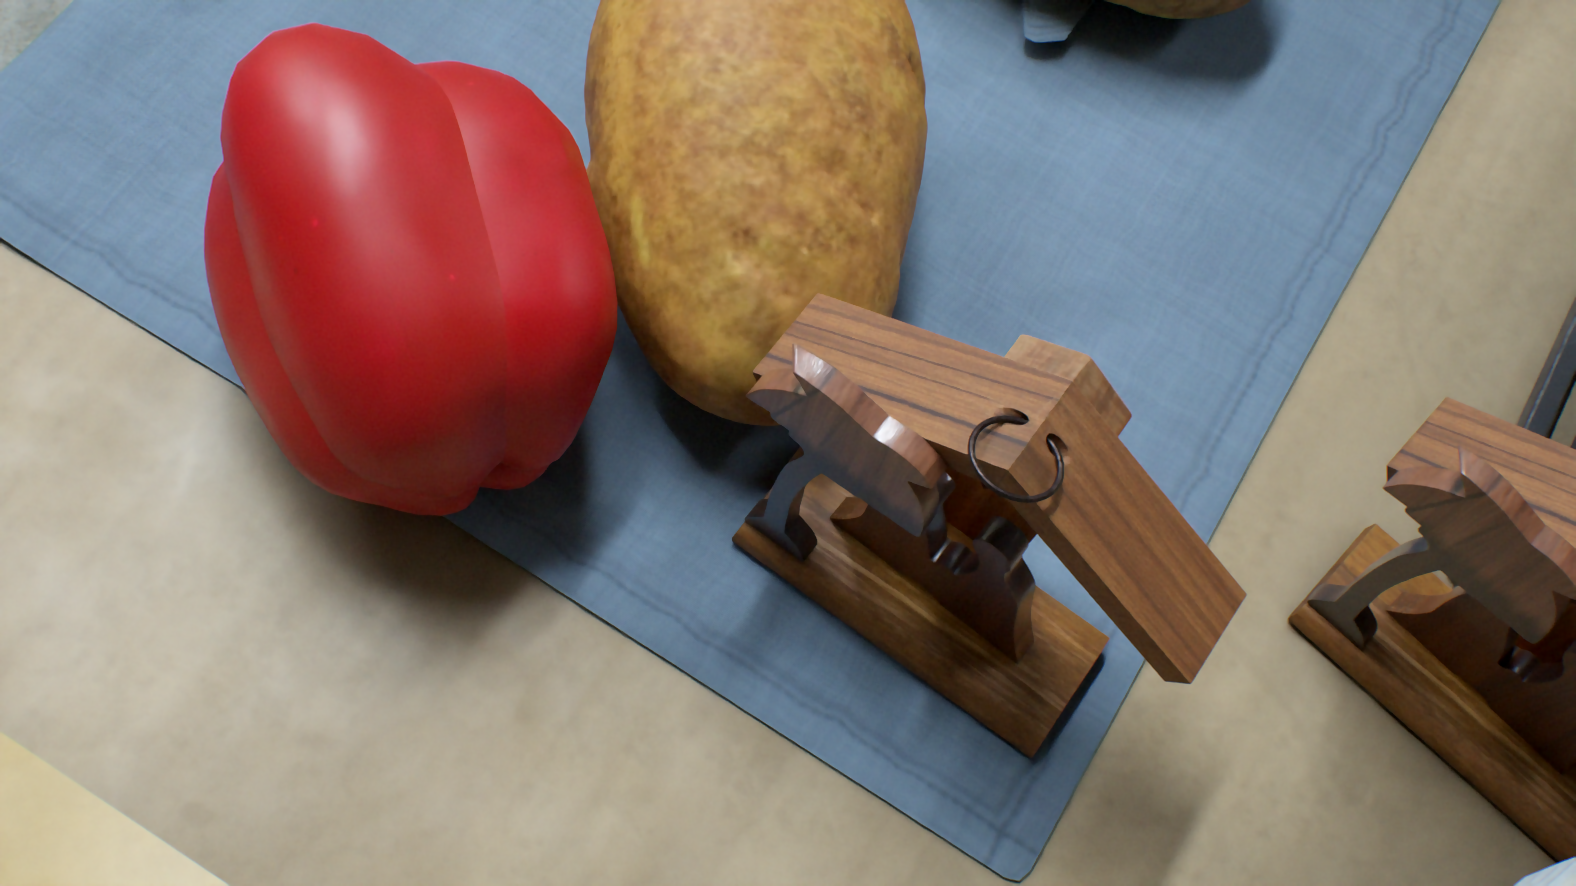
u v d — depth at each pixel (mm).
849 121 374
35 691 360
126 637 367
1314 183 458
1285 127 464
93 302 396
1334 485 425
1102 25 468
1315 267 448
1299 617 405
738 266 366
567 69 437
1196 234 446
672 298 370
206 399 391
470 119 350
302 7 433
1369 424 433
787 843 371
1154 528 332
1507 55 486
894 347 341
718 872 366
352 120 336
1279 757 395
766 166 367
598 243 355
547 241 344
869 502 345
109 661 365
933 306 426
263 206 337
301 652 372
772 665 385
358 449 342
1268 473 423
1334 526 420
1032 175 446
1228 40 473
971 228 437
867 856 372
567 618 383
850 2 382
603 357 356
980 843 376
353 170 332
